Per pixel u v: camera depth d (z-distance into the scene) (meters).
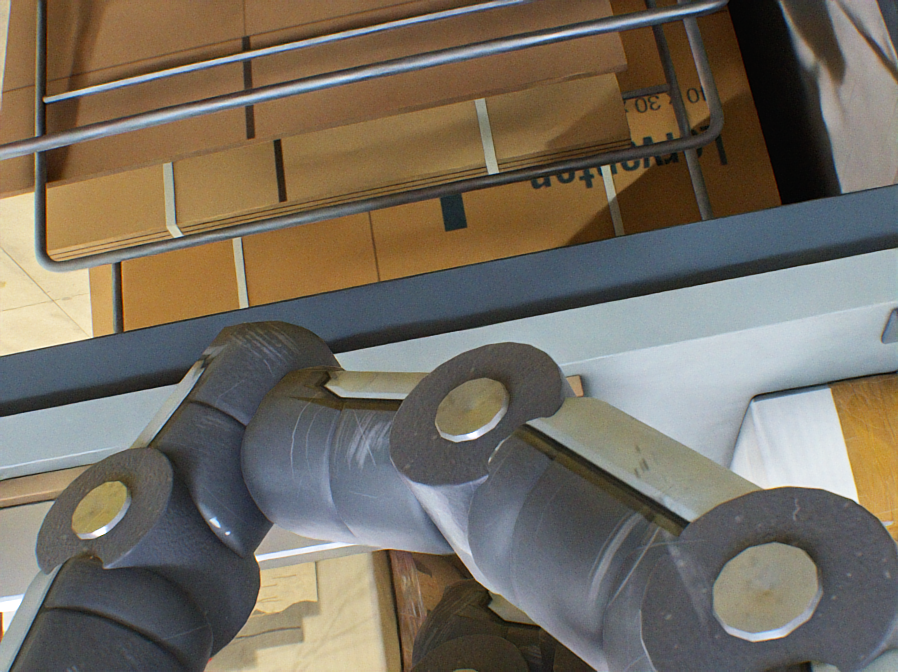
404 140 1.119
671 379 0.662
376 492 0.113
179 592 0.118
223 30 1.085
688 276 0.646
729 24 1.326
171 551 0.119
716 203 1.268
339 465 0.115
